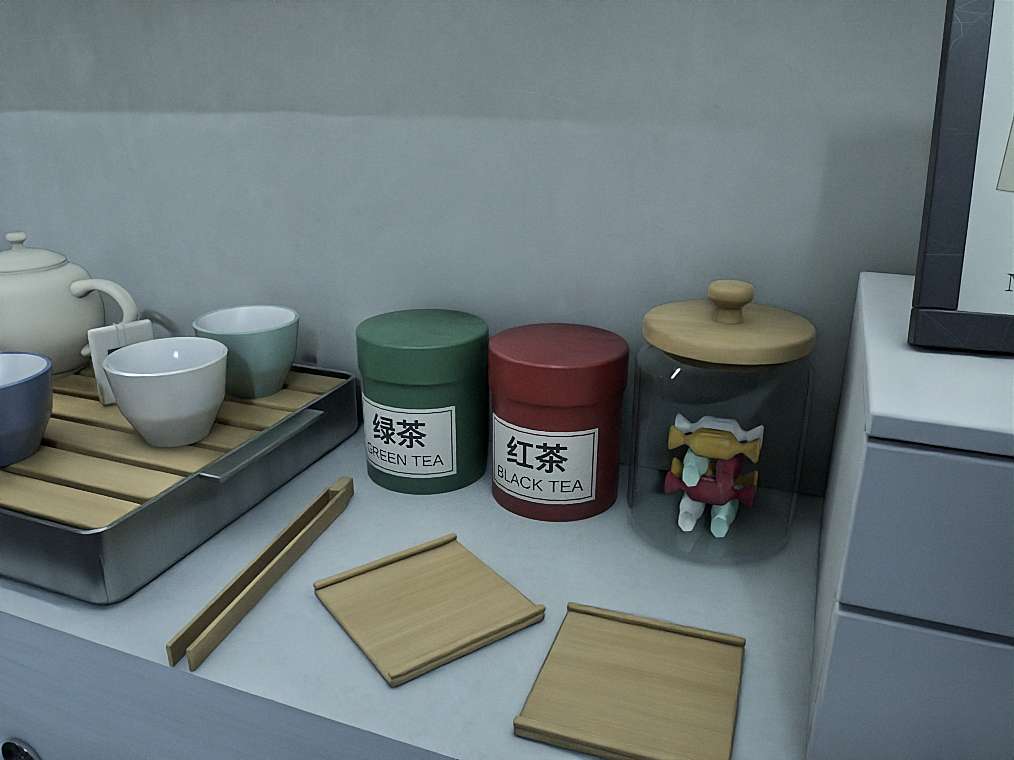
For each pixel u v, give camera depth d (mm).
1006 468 243
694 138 465
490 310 549
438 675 357
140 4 569
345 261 578
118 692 382
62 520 398
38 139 645
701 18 443
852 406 341
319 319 603
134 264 651
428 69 509
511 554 448
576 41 471
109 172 629
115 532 390
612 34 463
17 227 686
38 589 414
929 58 411
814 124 440
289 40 537
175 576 426
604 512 492
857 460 274
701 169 469
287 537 450
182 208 615
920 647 272
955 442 246
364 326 512
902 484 256
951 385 274
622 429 542
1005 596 256
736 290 418
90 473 442
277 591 415
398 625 381
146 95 593
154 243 636
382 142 537
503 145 508
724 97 452
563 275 522
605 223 501
